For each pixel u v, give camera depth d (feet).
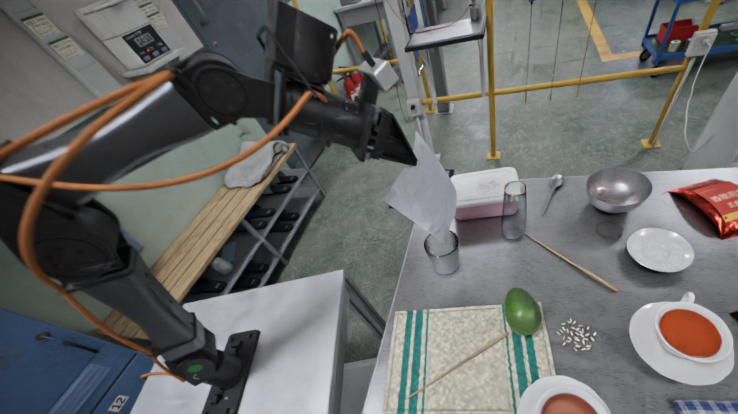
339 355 2.005
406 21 4.925
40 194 0.746
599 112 7.217
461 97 5.961
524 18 12.353
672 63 7.895
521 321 1.670
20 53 3.365
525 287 2.032
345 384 3.521
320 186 7.177
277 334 2.101
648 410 1.477
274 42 0.997
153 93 0.909
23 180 0.796
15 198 0.859
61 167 0.748
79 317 3.874
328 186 7.662
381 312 4.999
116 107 0.791
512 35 11.463
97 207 1.137
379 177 7.440
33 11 3.411
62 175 0.898
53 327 2.759
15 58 3.331
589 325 1.788
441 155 7.474
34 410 2.657
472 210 2.423
